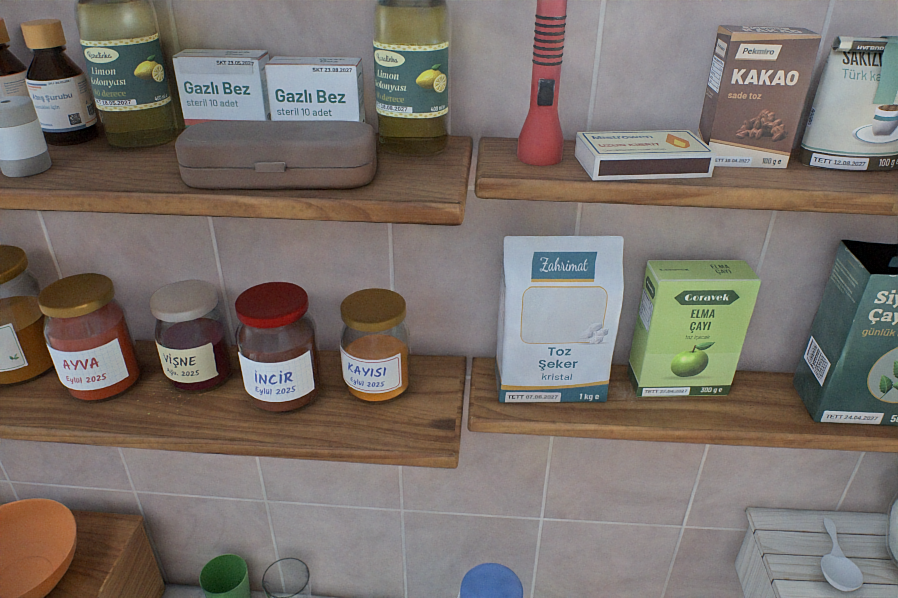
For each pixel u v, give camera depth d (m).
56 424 0.703
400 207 0.532
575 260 0.677
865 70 0.558
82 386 0.711
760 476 0.887
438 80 0.579
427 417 0.720
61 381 0.723
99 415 0.716
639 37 0.611
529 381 0.723
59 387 0.754
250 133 0.545
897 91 0.560
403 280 0.765
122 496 1.001
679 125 0.650
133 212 0.552
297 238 0.746
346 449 0.680
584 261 0.677
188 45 0.643
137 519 0.981
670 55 0.617
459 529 0.984
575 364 0.709
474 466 0.913
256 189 0.550
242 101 0.623
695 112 0.643
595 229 0.715
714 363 0.728
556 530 0.971
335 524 0.998
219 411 0.724
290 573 1.070
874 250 0.678
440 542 1.003
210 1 0.620
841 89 0.567
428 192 0.547
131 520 0.979
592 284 0.669
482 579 0.818
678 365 0.728
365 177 0.547
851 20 0.589
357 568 1.050
